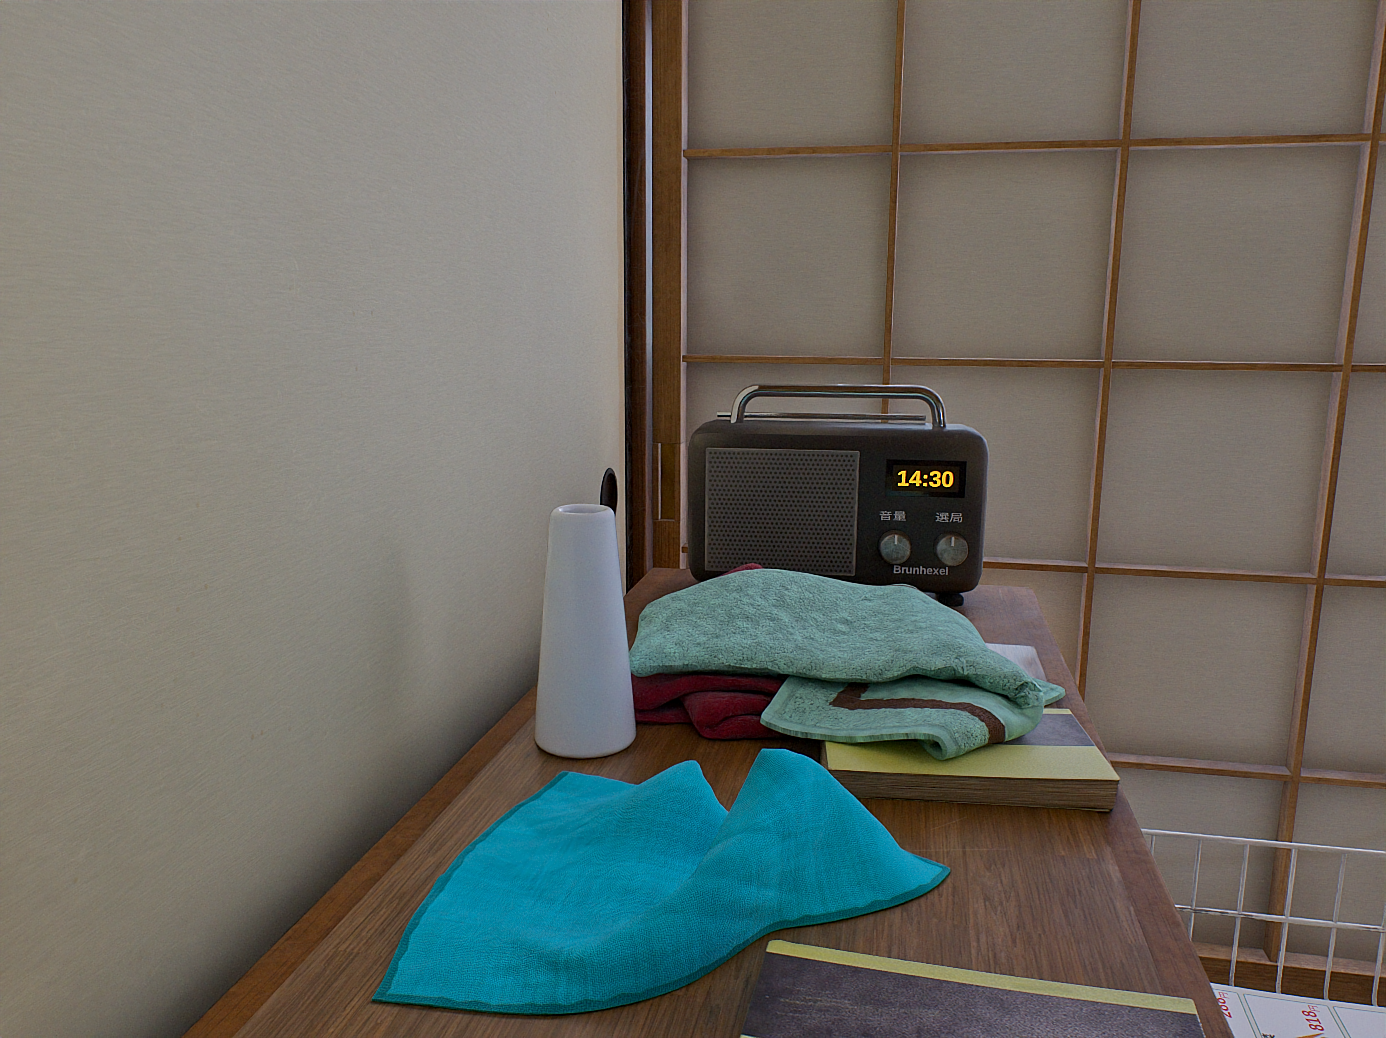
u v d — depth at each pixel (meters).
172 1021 0.444
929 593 1.051
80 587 0.384
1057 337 1.096
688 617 0.731
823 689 0.685
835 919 0.481
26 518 0.359
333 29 0.533
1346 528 1.076
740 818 0.478
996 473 1.134
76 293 0.376
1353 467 1.064
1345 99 1.005
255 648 0.491
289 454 0.511
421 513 0.655
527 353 0.826
